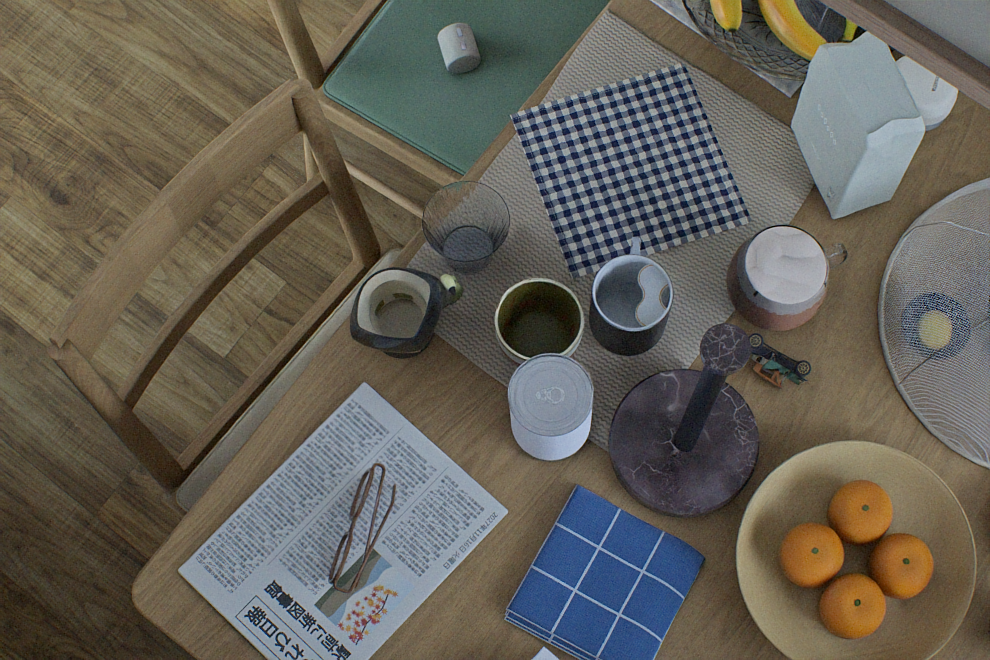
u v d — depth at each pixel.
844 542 1.581
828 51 1.536
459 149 2.024
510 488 1.605
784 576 1.569
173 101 2.540
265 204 2.478
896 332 1.659
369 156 2.505
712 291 1.672
